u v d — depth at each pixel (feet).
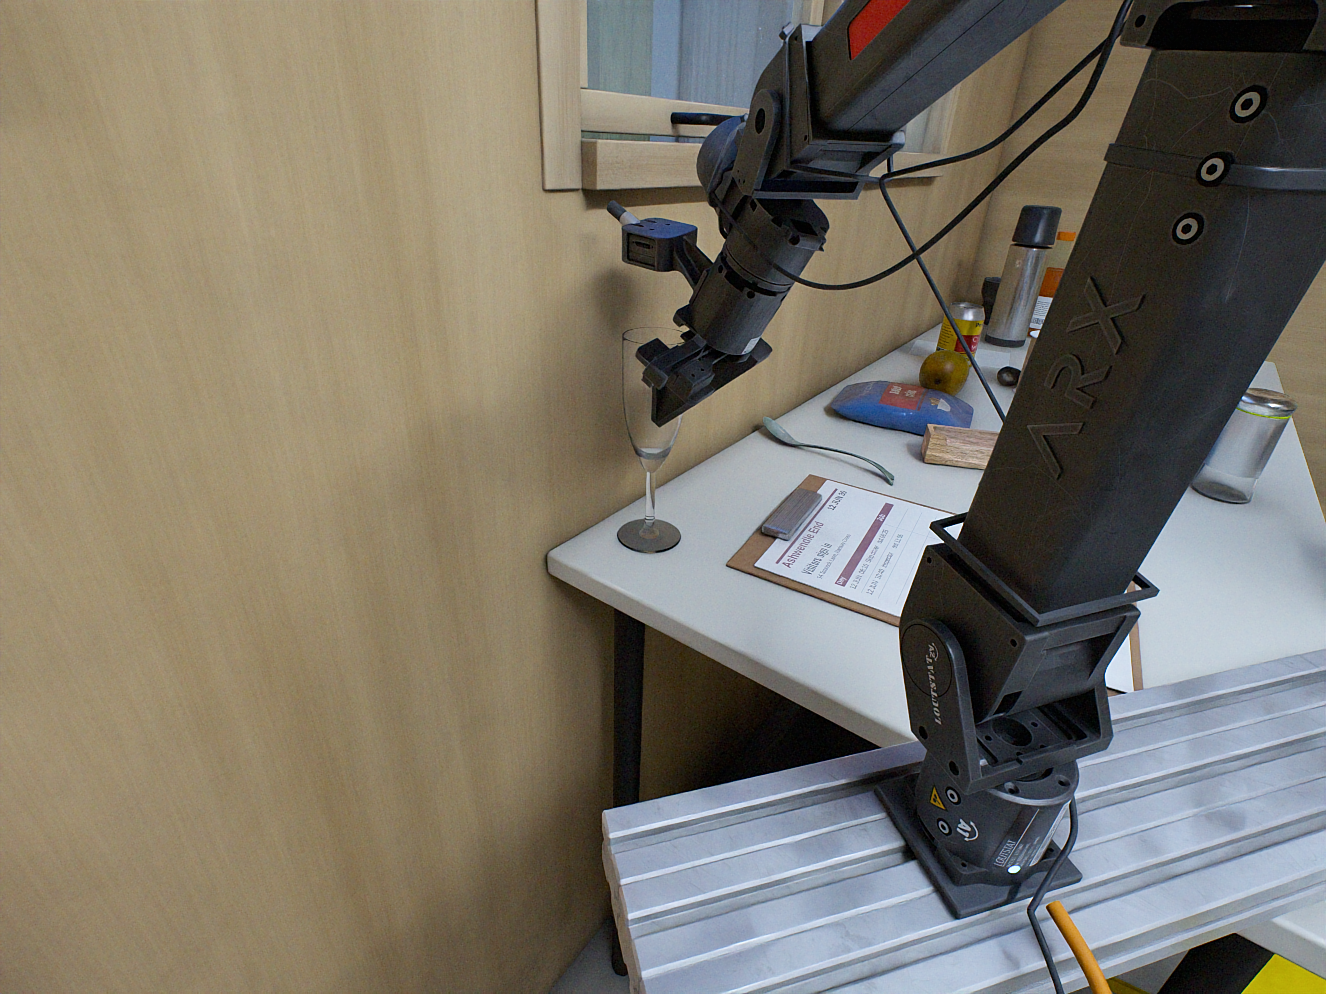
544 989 3.045
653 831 1.099
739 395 2.780
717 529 2.199
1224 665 1.701
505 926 2.580
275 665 1.434
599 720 2.675
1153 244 0.633
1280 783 1.219
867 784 1.209
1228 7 0.580
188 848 1.403
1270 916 1.116
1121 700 1.391
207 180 1.069
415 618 1.716
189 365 1.129
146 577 1.177
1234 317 0.632
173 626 1.240
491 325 1.620
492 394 1.691
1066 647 0.902
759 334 1.604
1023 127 4.843
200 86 1.025
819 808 1.135
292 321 1.242
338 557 1.477
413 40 1.261
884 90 1.014
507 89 1.455
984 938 0.979
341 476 1.422
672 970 0.906
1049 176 4.854
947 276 4.816
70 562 1.080
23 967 1.213
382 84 1.240
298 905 1.697
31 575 1.044
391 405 1.466
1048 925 0.977
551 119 1.558
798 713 3.815
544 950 2.920
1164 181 0.617
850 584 1.921
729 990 0.885
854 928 0.962
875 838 1.089
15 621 1.045
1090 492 0.732
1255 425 2.386
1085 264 0.700
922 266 1.348
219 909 1.511
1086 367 0.713
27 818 1.144
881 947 0.944
